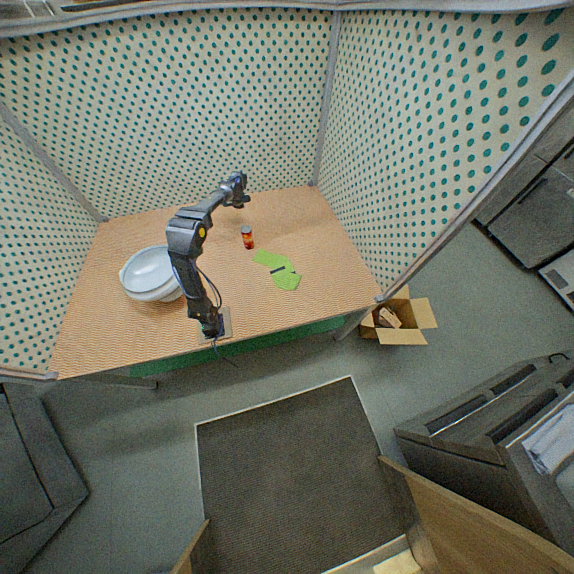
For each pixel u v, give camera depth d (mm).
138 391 1218
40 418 985
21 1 1223
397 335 1174
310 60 732
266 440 1090
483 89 314
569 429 432
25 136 644
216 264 904
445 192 462
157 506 909
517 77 257
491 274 1743
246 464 1026
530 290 1643
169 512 898
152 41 573
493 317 1497
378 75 554
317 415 1159
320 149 1061
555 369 767
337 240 990
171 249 451
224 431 1112
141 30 540
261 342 1173
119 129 765
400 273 693
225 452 1056
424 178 510
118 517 869
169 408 1171
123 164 885
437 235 487
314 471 1008
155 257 798
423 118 461
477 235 2042
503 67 270
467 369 1283
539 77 231
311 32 653
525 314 1507
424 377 1265
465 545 467
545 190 1387
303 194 1209
